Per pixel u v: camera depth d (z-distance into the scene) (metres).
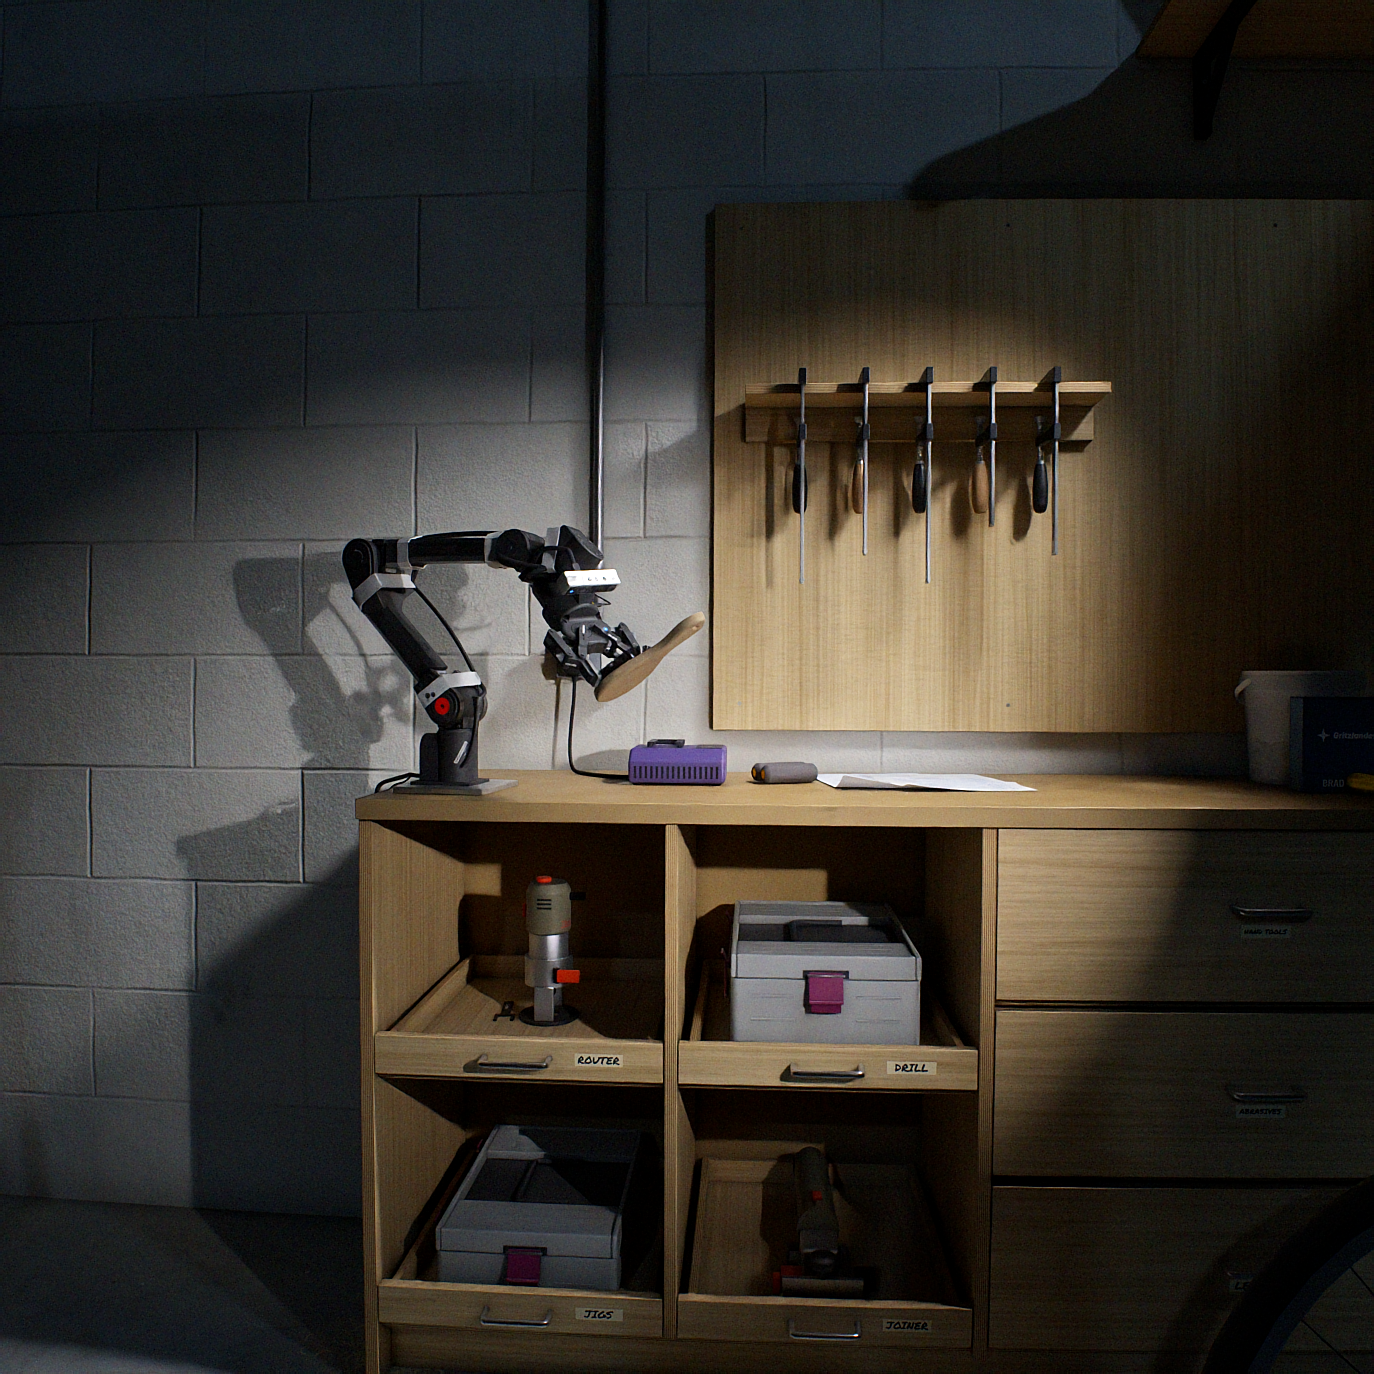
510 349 1.910
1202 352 1.817
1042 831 1.390
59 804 1.970
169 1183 1.963
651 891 1.893
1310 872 1.369
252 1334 1.575
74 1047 1.973
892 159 1.865
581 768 1.908
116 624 1.960
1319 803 1.408
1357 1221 0.842
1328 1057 1.369
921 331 1.847
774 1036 1.458
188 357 1.947
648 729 1.900
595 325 1.881
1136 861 1.383
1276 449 1.811
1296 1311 0.839
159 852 1.958
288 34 1.931
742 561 1.869
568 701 1.908
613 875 1.897
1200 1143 1.380
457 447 1.917
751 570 1.868
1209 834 1.377
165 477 1.951
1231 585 1.818
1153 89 1.835
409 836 1.606
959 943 1.543
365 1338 1.453
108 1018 1.968
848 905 1.802
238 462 1.943
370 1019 1.448
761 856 1.881
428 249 1.917
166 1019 1.960
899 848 1.866
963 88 1.856
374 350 1.925
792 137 1.875
